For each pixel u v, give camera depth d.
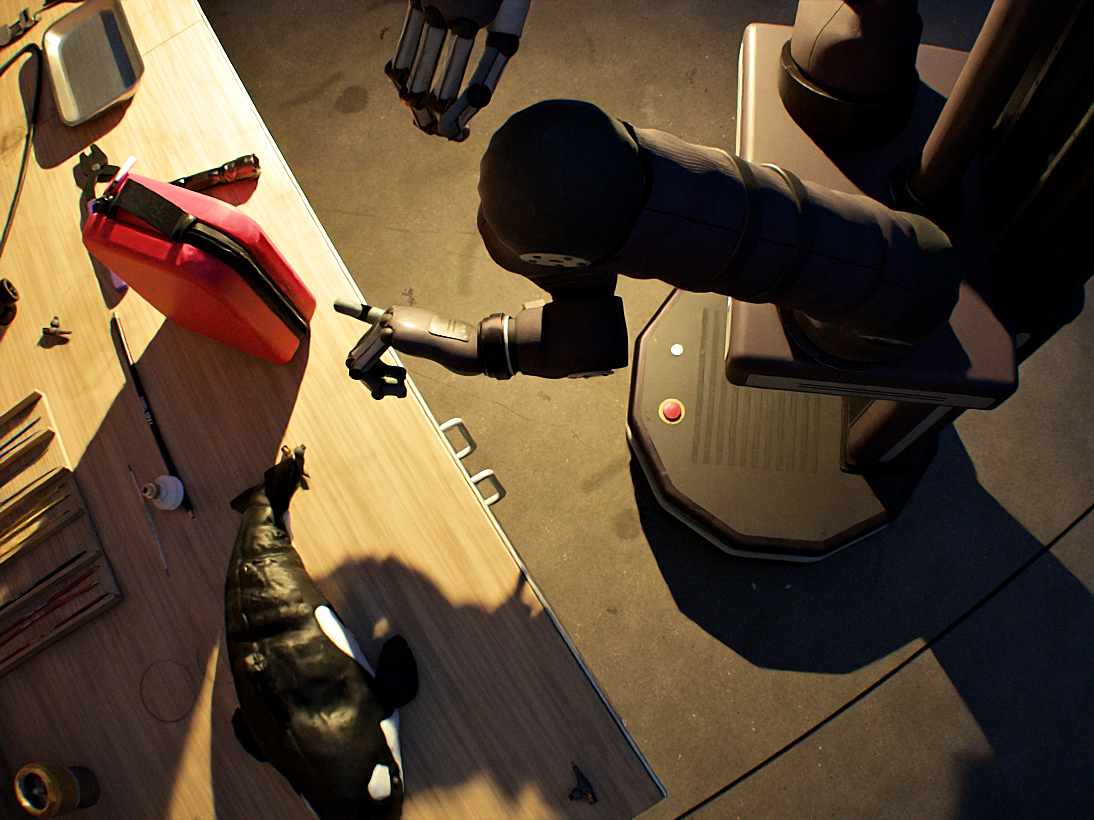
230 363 1.060
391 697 0.892
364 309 0.927
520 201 0.492
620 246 0.542
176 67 1.217
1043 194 0.801
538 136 0.489
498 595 0.951
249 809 0.893
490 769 0.893
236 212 0.839
